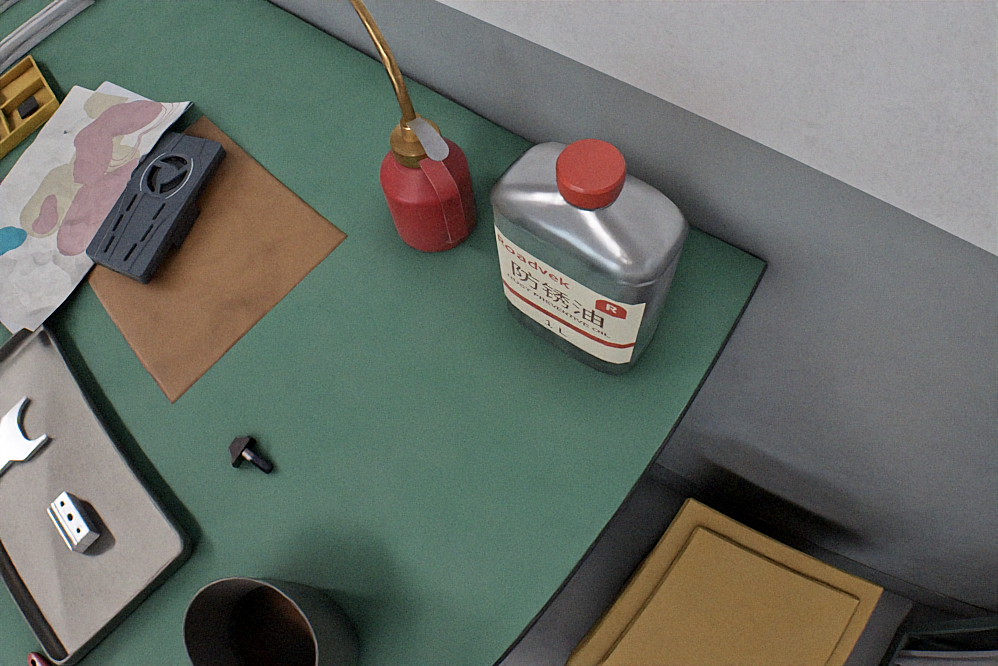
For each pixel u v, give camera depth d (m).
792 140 0.368
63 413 0.337
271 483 0.326
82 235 0.461
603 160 0.298
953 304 0.351
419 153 0.404
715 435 0.720
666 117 0.428
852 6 0.290
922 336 0.387
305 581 0.278
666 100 0.418
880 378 0.445
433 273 0.449
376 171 0.522
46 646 0.188
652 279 0.290
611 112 0.462
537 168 0.327
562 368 0.391
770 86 0.356
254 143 0.549
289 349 0.400
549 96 0.497
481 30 0.499
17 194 0.489
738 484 0.794
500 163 0.526
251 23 0.691
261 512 0.310
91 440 0.326
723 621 0.501
